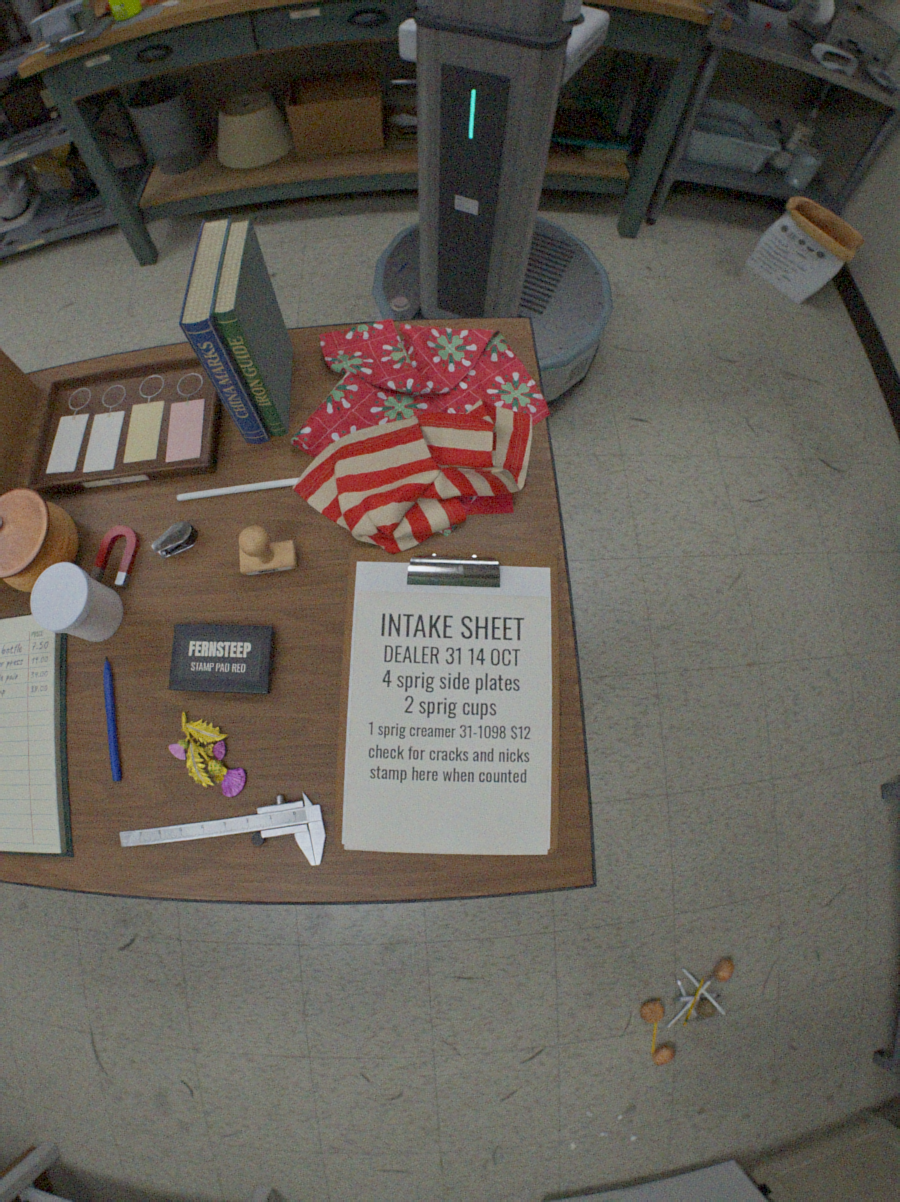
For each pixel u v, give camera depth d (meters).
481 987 1.205
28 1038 1.123
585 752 0.576
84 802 0.555
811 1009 1.169
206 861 0.545
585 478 1.497
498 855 0.551
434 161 0.845
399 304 1.306
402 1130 1.110
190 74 1.382
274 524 0.629
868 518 1.490
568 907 1.250
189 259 1.688
